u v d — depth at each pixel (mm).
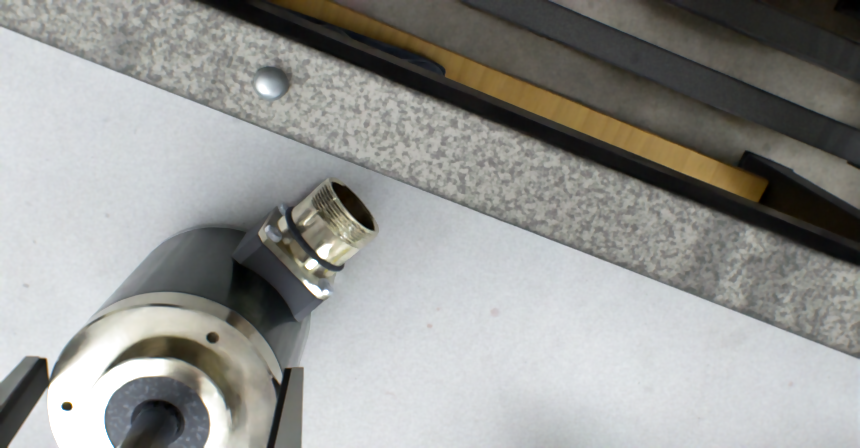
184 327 211
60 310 277
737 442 297
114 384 208
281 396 209
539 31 819
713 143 1070
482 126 231
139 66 225
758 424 295
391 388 288
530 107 919
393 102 229
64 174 265
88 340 211
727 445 297
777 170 952
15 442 290
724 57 1041
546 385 289
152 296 214
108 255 272
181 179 266
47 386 217
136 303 210
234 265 242
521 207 238
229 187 267
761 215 262
